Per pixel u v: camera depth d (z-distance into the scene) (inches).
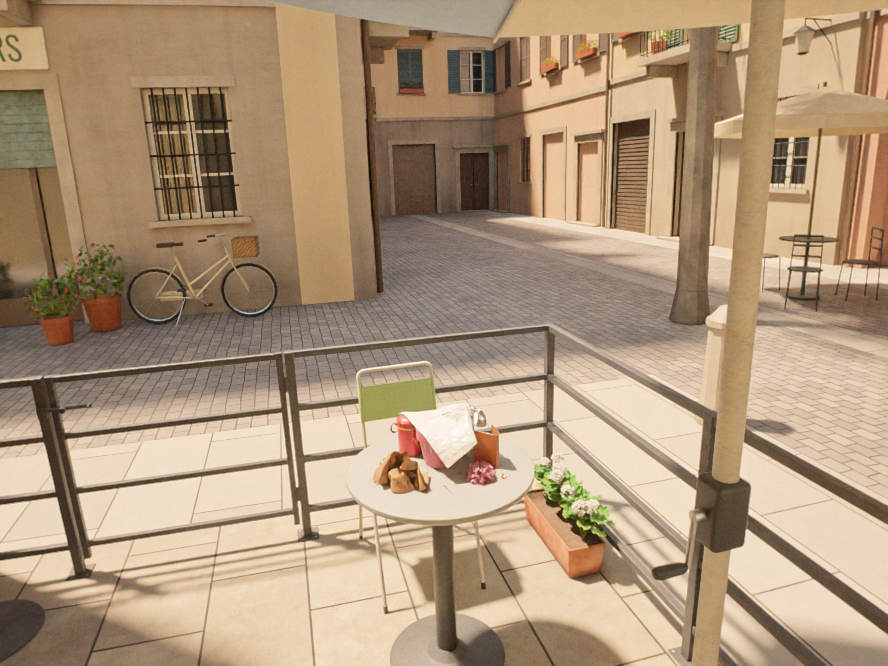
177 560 105.27
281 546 108.60
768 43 35.17
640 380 84.80
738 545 43.59
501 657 81.16
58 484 97.19
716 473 43.04
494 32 77.57
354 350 105.08
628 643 83.40
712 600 45.25
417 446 77.85
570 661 80.74
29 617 91.12
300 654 83.53
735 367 40.49
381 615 90.66
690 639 78.53
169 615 91.73
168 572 102.04
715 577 44.71
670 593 84.30
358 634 86.97
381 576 90.84
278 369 102.43
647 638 84.14
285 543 109.47
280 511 108.96
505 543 107.36
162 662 82.56
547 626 87.24
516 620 88.68
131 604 94.32
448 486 70.31
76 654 84.17
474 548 106.25
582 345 100.99
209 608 93.10
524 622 88.21
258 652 84.06
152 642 86.28
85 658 83.42
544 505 109.72
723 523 42.65
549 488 104.82
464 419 73.08
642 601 91.49
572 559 95.83
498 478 71.73
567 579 97.22
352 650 84.00
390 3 62.67
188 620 90.59
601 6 70.19
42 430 94.56
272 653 83.82
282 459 106.82
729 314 40.22
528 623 87.98
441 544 76.35
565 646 83.37
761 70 35.66
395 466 73.00
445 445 71.40
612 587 94.89
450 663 79.65
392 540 109.41
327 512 119.26
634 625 86.69
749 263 38.57
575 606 91.06
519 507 118.72
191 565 103.80
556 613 89.77
